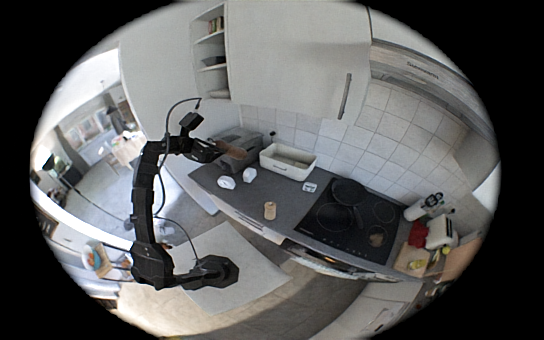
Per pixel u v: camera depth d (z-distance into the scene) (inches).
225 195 31.96
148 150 8.68
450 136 9.81
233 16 5.91
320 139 32.06
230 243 22.80
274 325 18.50
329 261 23.93
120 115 104.00
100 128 93.07
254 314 24.32
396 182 25.55
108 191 71.30
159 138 26.12
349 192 31.06
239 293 14.53
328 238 22.85
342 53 7.57
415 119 14.25
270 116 35.38
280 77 14.19
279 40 9.10
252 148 35.17
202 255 20.36
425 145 15.59
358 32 3.89
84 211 50.69
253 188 33.54
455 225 12.82
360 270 18.72
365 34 3.71
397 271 13.12
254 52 12.10
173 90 21.33
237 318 21.79
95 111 72.61
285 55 10.96
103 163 104.22
